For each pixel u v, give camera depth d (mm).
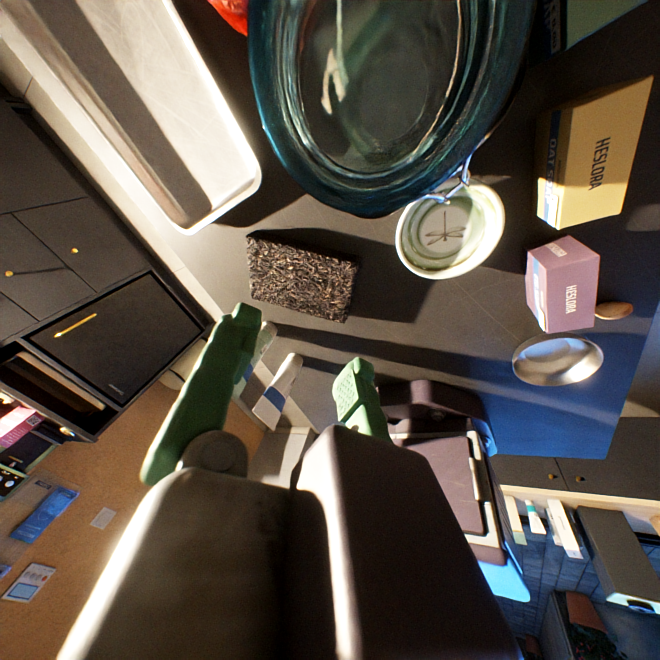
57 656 1154
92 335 1113
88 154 1155
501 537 254
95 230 1191
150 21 207
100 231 1208
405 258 260
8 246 940
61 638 1173
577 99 162
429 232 250
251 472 2223
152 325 1343
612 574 948
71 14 218
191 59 216
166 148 271
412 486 51
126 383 1194
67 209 1113
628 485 1081
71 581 1231
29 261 981
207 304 1613
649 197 198
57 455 1264
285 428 2462
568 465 1217
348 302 315
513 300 280
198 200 301
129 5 205
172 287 1538
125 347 1216
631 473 1105
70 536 1254
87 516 1320
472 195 218
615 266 234
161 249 1413
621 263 231
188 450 64
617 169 154
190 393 82
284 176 261
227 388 92
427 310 318
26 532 1119
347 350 406
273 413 377
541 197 198
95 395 1085
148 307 1342
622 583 924
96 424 1144
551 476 1193
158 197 297
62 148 1171
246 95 225
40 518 1161
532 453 450
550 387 344
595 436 381
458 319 314
